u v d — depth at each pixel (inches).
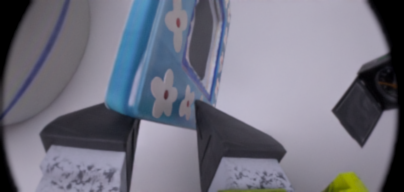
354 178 2.56
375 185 7.92
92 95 8.40
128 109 2.18
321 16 9.15
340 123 8.31
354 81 8.60
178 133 8.21
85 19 8.15
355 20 9.20
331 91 8.57
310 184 7.96
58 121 2.05
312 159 8.11
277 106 8.43
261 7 9.13
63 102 8.34
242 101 8.44
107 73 8.55
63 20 6.20
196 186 7.91
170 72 2.97
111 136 2.02
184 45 3.41
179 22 2.97
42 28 5.21
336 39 8.97
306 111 8.42
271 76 8.62
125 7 9.05
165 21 2.55
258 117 8.35
